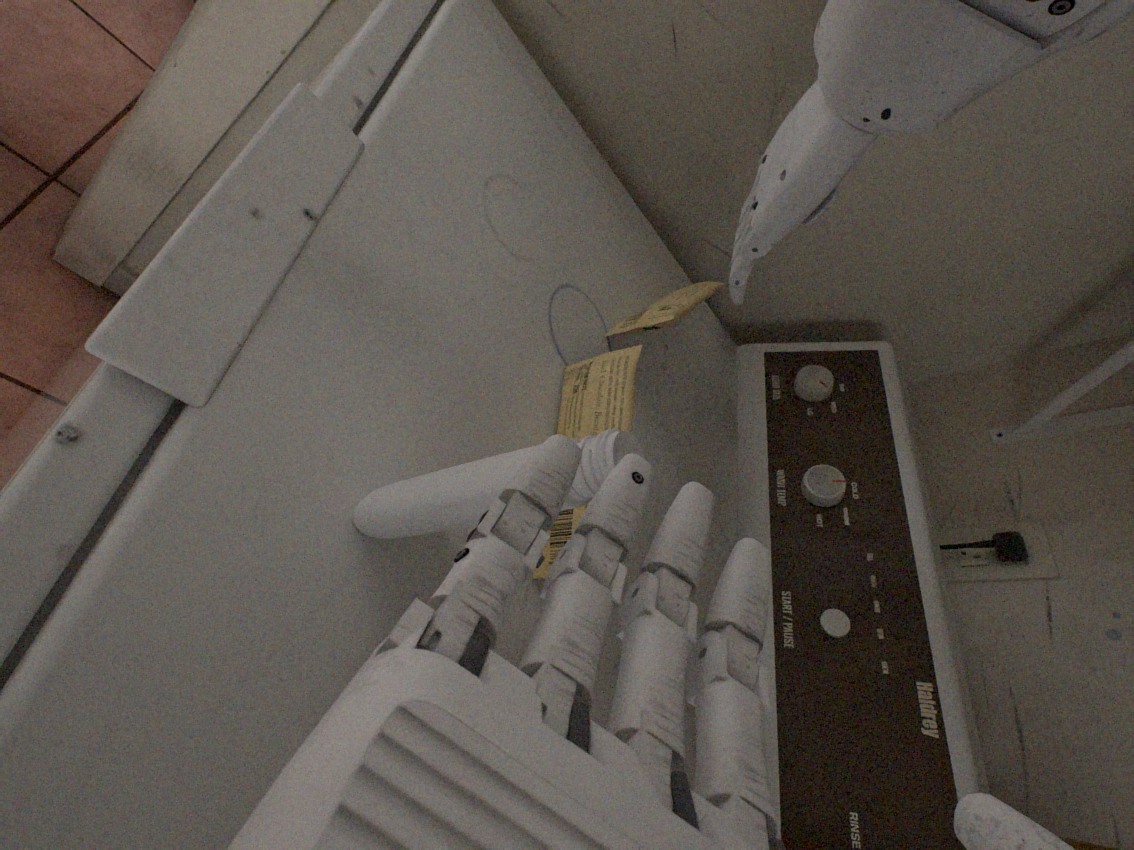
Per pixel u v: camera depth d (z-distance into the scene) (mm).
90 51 1049
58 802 164
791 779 482
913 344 801
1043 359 769
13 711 161
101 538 190
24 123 946
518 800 55
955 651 531
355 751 54
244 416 229
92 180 851
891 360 693
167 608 195
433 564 286
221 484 217
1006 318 736
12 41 958
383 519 236
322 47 588
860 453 632
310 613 232
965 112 540
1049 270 667
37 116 962
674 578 135
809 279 735
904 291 727
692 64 544
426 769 51
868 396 669
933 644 515
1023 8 219
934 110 261
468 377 336
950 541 720
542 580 347
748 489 640
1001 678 626
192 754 191
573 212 481
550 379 400
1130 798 527
